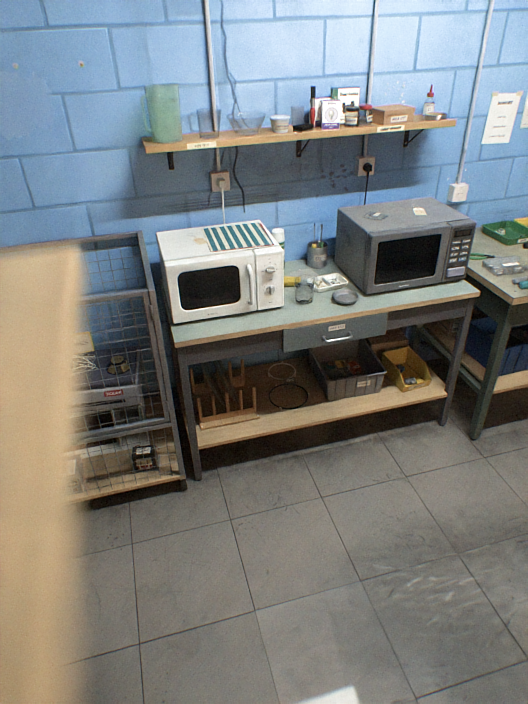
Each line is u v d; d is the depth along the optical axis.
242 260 1.874
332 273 2.247
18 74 1.762
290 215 2.308
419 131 2.259
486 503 2.160
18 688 0.118
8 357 0.231
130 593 1.870
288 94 2.030
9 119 1.824
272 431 2.260
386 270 2.094
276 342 2.007
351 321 2.027
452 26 2.058
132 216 2.125
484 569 1.911
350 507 2.162
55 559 0.146
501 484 2.242
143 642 1.726
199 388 2.477
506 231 2.546
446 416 2.522
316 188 2.273
